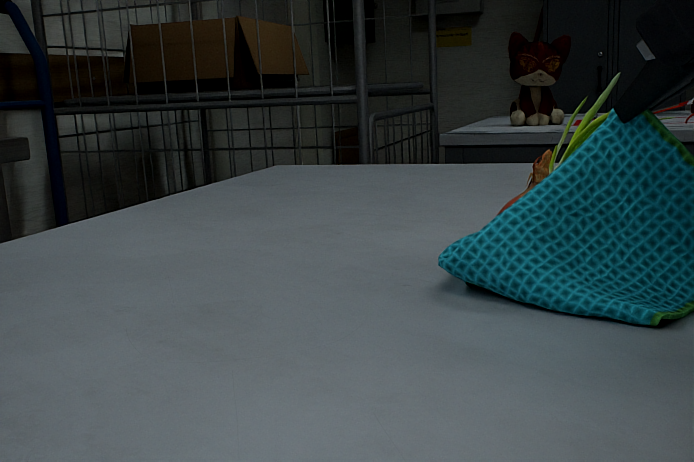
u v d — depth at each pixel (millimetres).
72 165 1846
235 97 1472
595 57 3081
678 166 416
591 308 385
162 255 596
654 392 297
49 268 569
